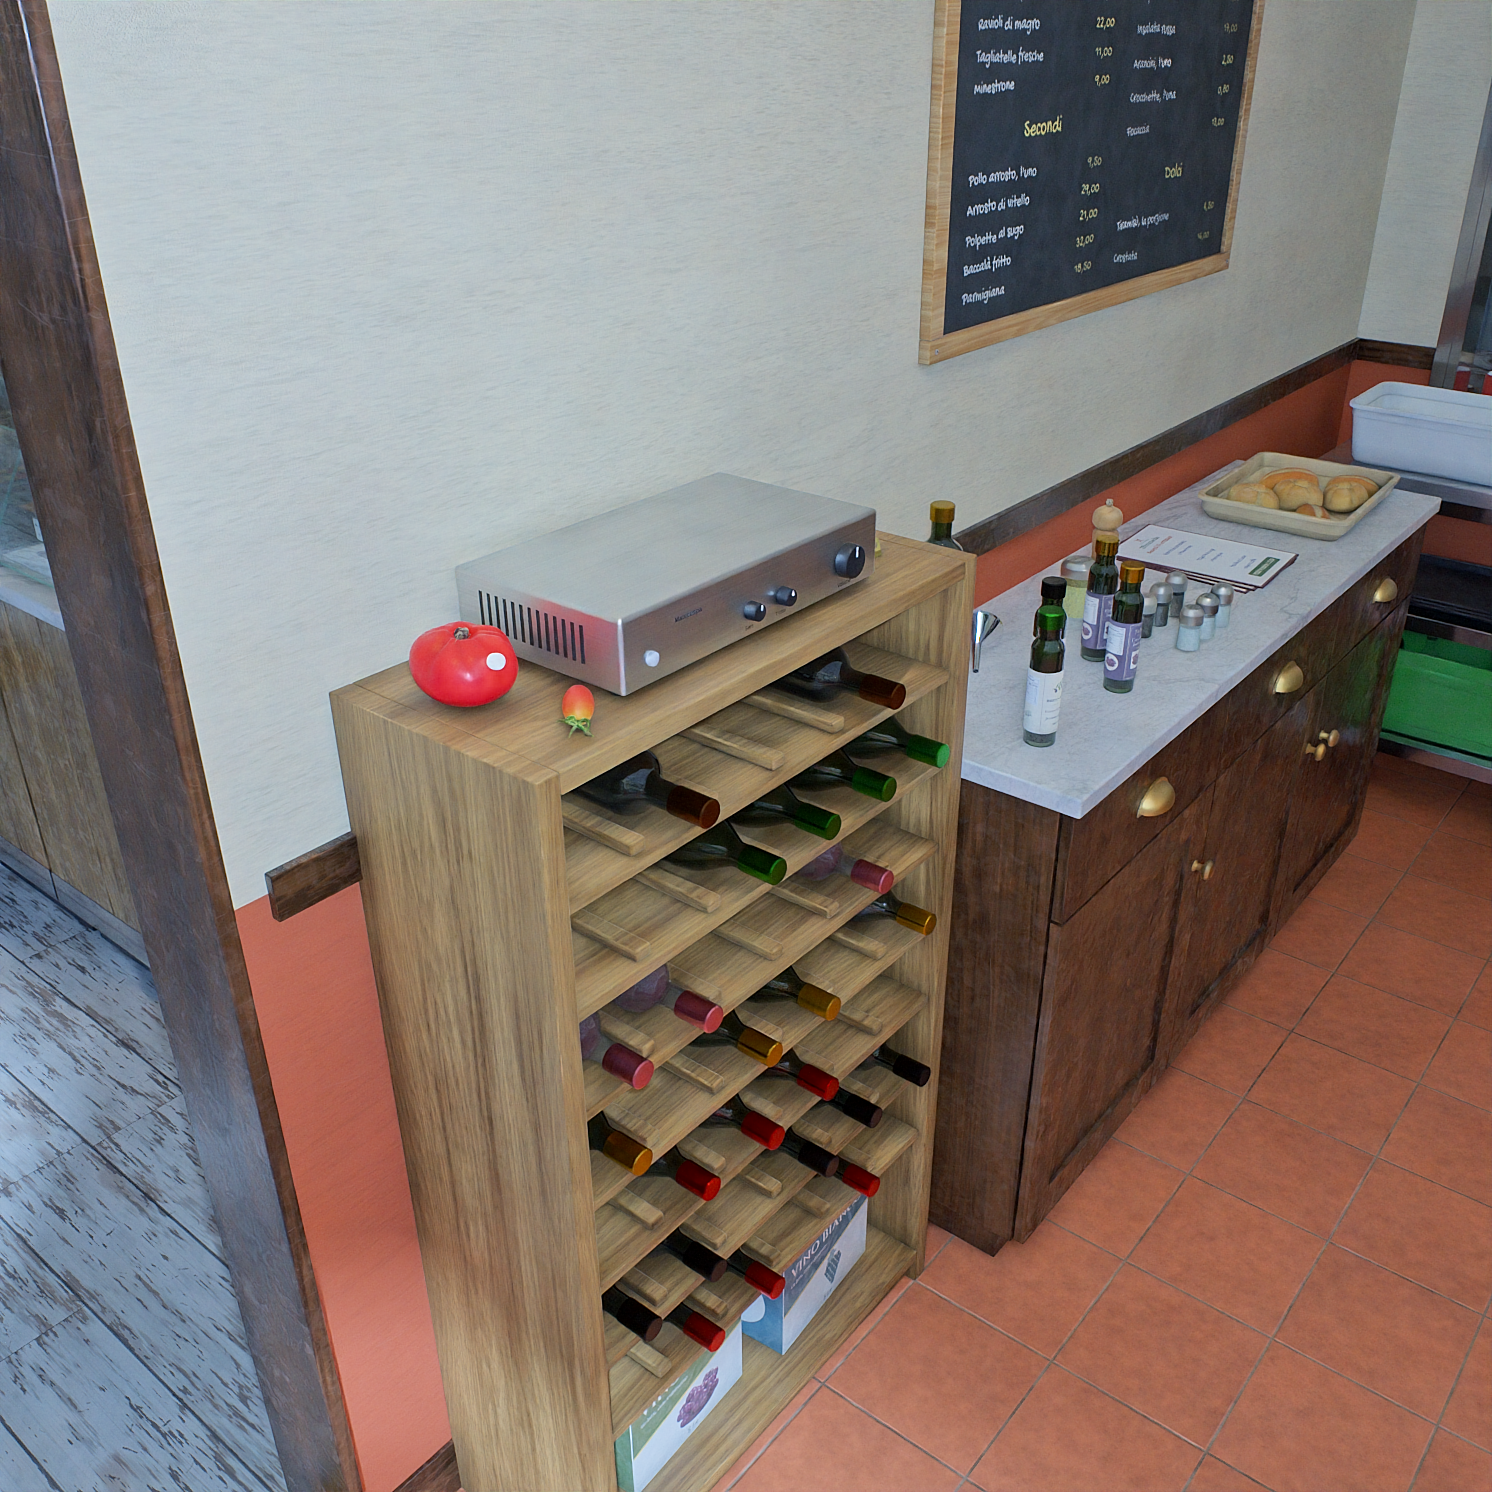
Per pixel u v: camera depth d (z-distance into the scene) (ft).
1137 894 7.130
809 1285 6.815
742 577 4.683
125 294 3.640
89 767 8.672
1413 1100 8.654
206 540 4.035
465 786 4.205
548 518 5.080
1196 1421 6.687
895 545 5.716
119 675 4.186
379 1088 5.256
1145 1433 6.633
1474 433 10.126
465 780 4.193
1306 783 9.112
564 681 4.577
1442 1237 7.680
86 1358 7.017
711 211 5.272
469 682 4.270
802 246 5.752
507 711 4.384
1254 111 8.883
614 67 4.699
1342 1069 8.915
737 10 5.067
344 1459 5.664
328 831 4.705
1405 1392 6.812
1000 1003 6.729
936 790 6.092
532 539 4.920
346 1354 5.547
